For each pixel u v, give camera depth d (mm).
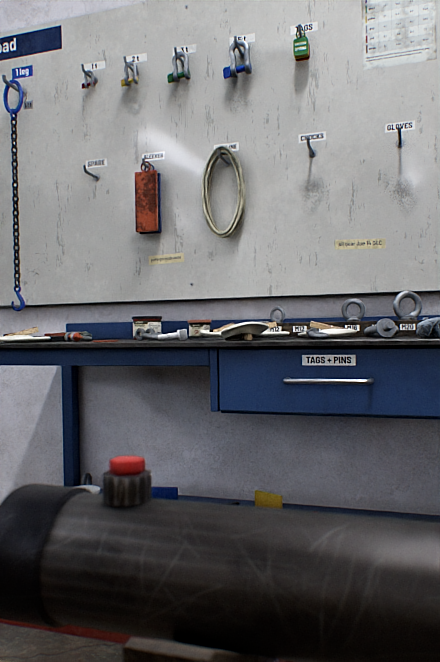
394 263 1735
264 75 1851
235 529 439
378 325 1431
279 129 1839
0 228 2179
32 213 2133
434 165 1696
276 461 1904
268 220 1854
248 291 1879
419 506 1766
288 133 1830
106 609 447
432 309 1746
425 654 373
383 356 1279
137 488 482
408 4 1711
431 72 1694
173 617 429
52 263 2110
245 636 414
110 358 1495
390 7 1727
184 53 1886
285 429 1893
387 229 1740
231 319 1945
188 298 1945
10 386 2229
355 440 1823
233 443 1950
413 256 1718
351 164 1770
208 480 1980
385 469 1796
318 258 1806
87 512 482
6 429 2238
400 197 1727
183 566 429
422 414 1256
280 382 1353
